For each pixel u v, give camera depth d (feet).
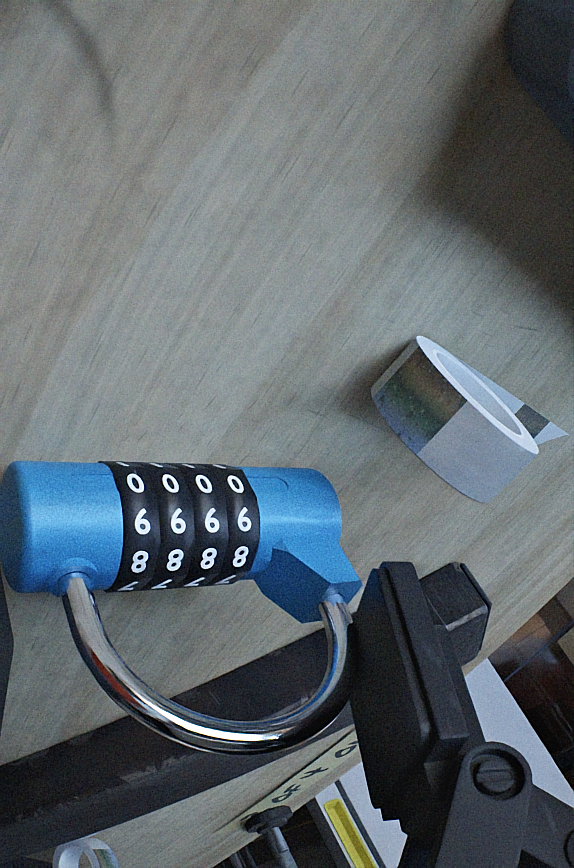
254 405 0.478
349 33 0.314
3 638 0.383
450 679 0.340
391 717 0.358
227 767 0.765
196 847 1.417
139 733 0.715
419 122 0.371
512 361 0.577
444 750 0.318
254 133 0.336
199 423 0.467
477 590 0.781
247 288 0.406
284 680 0.738
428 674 0.341
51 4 0.244
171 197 0.342
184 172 0.335
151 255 0.361
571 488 0.827
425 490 0.662
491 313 0.520
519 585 0.992
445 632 0.403
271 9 0.289
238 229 0.374
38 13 0.245
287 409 0.496
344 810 2.945
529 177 0.436
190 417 0.459
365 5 0.305
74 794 0.673
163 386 0.430
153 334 0.399
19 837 0.691
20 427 0.400
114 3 0.257
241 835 1.493
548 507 0.834
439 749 0.316
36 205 0.311
